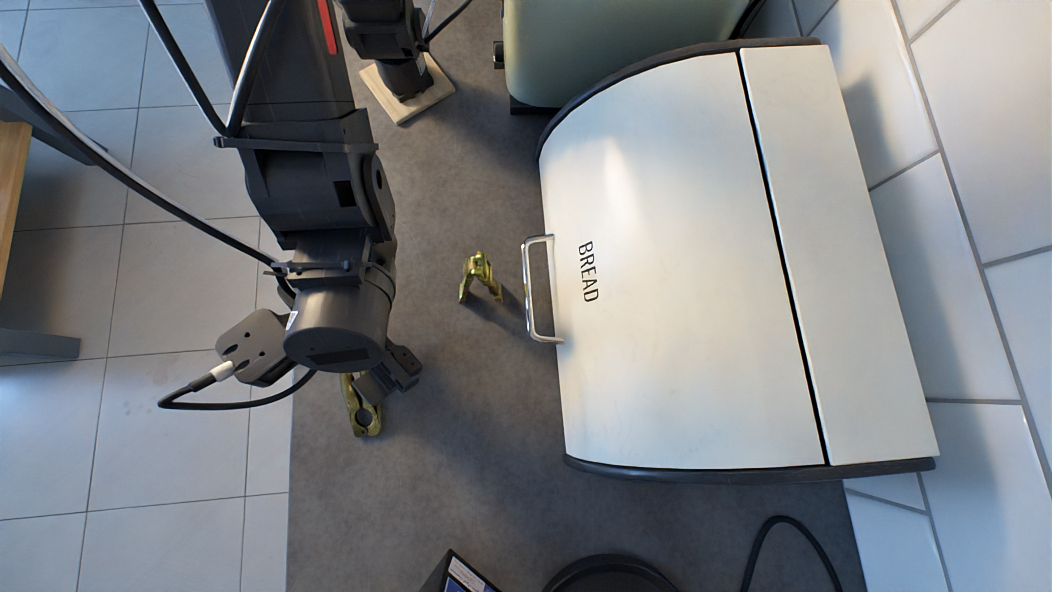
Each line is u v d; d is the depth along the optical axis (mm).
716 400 336
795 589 460
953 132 339
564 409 471
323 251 284
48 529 1250
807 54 391
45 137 1335
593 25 433
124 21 1636
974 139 325
